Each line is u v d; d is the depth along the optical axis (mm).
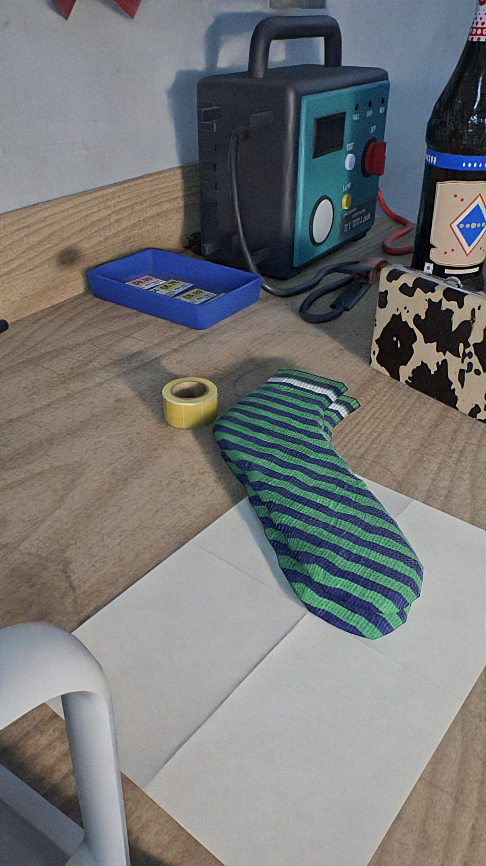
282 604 343
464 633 327
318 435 448
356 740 280
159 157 764
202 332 628
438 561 370
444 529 392
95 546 380
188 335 623
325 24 733
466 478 436
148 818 253
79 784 169
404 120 1306
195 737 281
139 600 345
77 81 637
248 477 415
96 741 147
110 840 169
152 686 301
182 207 804
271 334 625
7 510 407
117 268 720
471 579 358
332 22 744
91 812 169
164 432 482
